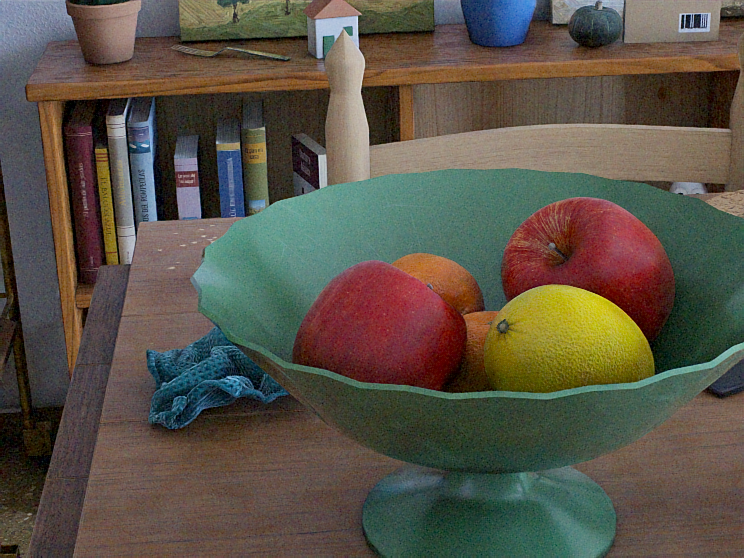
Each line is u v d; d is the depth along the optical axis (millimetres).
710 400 818
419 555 667
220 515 718
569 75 1911
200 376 804
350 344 599
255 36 2051
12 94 2129
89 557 687
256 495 735
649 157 1190
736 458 757
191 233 1086
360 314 603
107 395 842
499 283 756
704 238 707
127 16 1930
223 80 1877
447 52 1962
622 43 1985
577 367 584
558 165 1194
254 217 718
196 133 2150
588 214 667
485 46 1986
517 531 670
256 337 652
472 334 648
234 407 824
